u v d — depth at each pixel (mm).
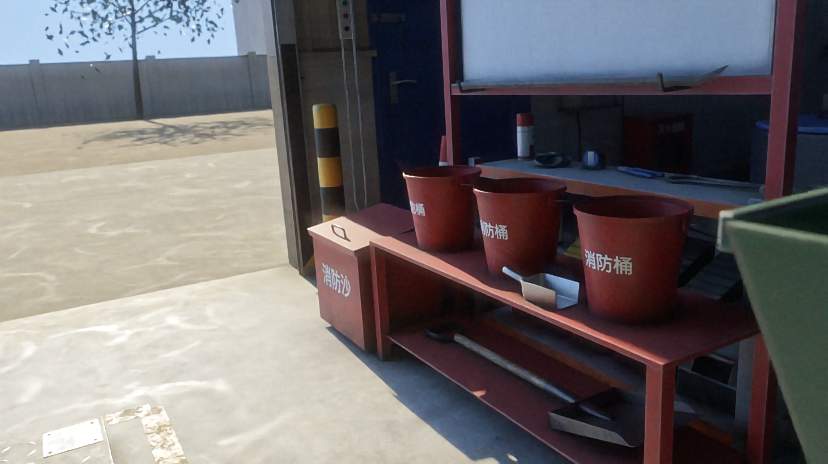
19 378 2572
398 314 2613
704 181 1819
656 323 1524
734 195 1676
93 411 2272
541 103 4407
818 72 5922
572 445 1711
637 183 1915
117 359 2699
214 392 2360
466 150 4175
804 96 5881
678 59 1635
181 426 2138
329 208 3185
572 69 1956
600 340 1462
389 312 2591
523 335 2412
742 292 1736
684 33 1608
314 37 3566
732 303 1715
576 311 1627
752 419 1576
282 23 3377
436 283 2678
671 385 1345
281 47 3396
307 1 3497
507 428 2013
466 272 1991
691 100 5144
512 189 2036
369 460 1888
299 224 3618
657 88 1659
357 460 1892
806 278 526
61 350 2828
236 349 2730
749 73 1481
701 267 1886
